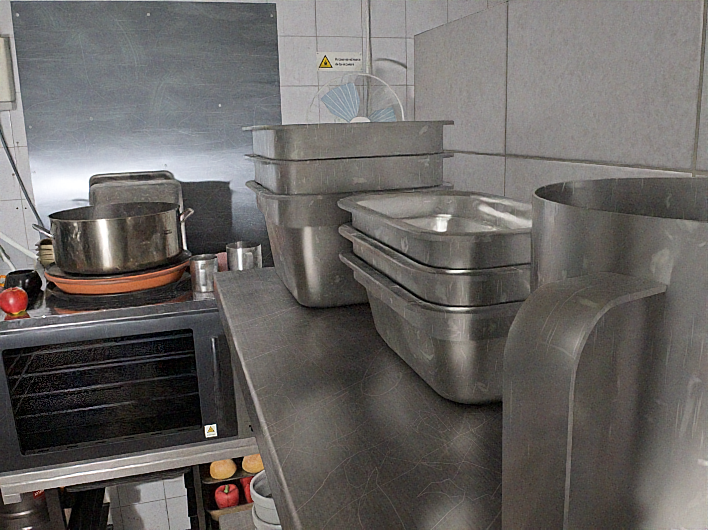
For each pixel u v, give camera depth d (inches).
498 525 8.67
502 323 11.14
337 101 98.58
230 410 72.85
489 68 20.37
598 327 5.68
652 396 5.33
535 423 4.64
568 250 5.93
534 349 4.56
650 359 5.28
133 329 67.28
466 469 10.15
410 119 103.05
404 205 16.64
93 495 86.65
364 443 11.11
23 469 67.76
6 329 63.13
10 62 82.22
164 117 90.94
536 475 4.74
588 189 8.42
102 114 88.21
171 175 92.34
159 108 90.44
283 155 17.39
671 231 4.94
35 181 87.32
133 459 70.43
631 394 5.48
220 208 96.40
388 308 14.18
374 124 17.30
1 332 64.07
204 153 93.85
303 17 94.09
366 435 11.40
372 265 14.98
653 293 4.92
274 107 95.62
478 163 21.78
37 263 89.79
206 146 93.72
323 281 18.72
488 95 20.61
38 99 85.13
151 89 89.55
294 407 12.63
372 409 12.45
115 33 86.39
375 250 12.69
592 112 15.58
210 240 96.99
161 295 71.25
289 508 9.30
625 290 4.74
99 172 89.78
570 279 5.12
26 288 73.20
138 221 69.56
